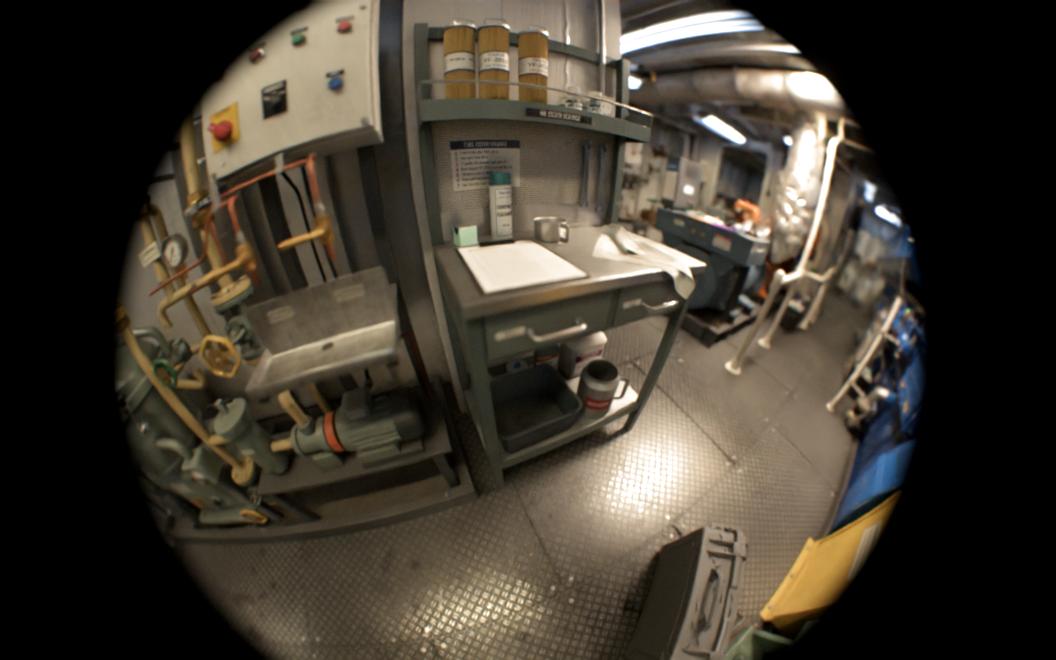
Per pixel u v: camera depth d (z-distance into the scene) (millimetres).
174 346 303
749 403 1216
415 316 1118
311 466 620
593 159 740
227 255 438
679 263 581
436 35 347
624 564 684
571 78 547
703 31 481
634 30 731
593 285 493
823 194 834
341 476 612
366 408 576
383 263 648
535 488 949
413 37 336
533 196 753
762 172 3541
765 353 1587
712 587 372
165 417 323
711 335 1612
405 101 456
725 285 1537
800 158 923
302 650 294
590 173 770
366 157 468
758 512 719
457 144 573
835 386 1209
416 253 959
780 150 1869
